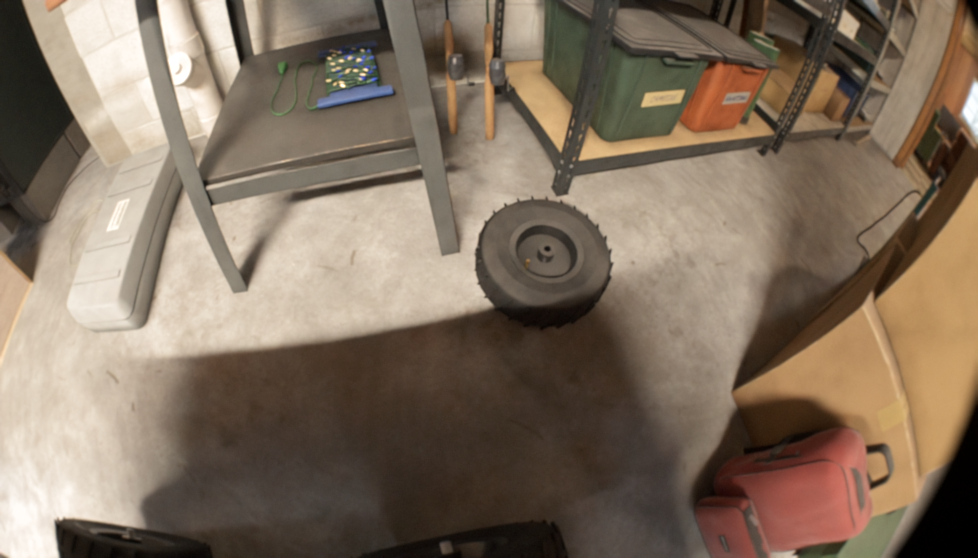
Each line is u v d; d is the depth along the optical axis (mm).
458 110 1327
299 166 1155
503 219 855
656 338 726
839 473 163
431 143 695
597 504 502
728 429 542
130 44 929
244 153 688
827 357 334
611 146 980
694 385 633
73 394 595
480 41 1319
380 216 1003
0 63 651
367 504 536
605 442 588
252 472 561
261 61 994
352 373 720
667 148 980
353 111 761
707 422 568
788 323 677
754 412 509
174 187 1059
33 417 500
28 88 881
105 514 398
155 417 609
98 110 1051
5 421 441
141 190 928
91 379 639
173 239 968
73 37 787
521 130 1240
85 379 634
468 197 1039
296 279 876
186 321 788
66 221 1043
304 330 786
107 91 1016
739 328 703
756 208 971
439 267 891
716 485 435
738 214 958
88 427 545
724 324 719
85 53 859
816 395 342
